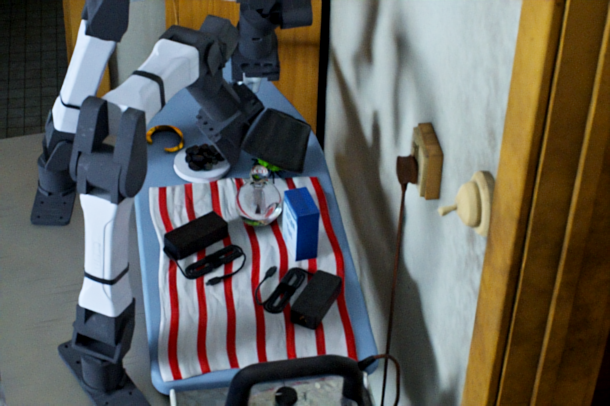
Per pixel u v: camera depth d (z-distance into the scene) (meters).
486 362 1.760
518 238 1.606
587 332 1.723
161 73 1.924
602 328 1.731
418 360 2.261
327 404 1.942
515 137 1.560
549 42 1.431
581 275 1.654
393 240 2.394
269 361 1.907
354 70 2.643
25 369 2.095
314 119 3.025
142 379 2.088
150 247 2.258
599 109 1.477
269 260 2.241
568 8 1.400
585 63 1.449
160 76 1.918
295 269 2.214
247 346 2.087
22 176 2.465
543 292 1.663
